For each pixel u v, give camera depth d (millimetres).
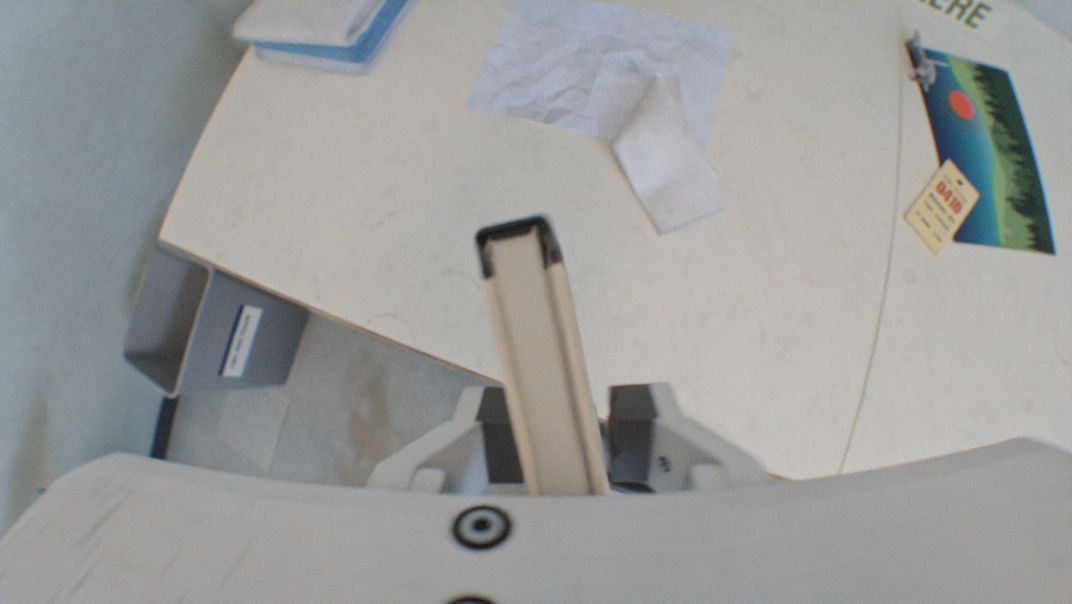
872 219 448
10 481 893
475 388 110
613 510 60
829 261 451
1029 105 418
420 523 59
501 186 529
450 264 523
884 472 59
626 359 473
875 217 447
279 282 562
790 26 502
